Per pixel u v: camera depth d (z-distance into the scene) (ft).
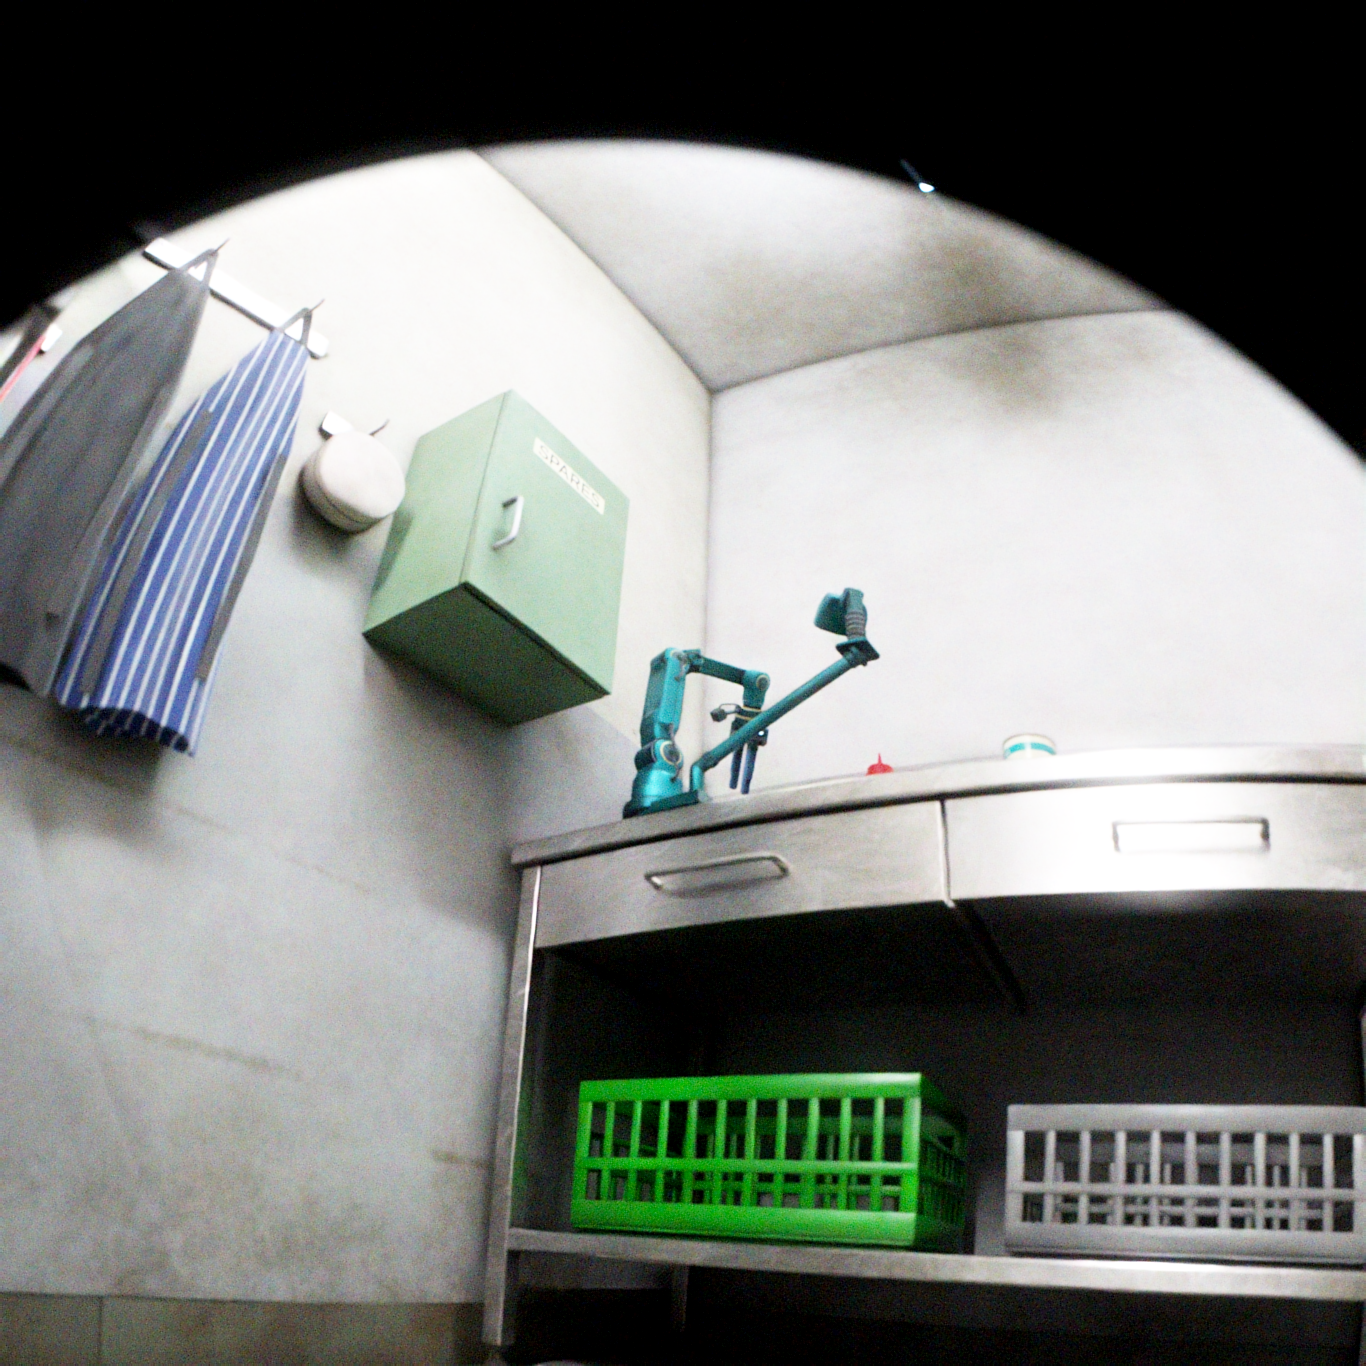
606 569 4.393
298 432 3.340
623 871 4.476
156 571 2.703
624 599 5.809
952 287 4.906
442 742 4.445
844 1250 3.700
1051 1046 5.160
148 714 2.849
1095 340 4.715
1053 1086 5.140
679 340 6.276
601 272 5.354
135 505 2.589
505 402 3.609
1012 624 5.349
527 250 4.513
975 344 5.399
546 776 5.174
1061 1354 4.968
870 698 5.971
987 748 5.462
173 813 3.215
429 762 4.380
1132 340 4.505
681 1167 4.492
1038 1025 5.214
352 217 3.143
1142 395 4.552
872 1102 5.798
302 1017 3.854
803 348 6.178
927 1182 4.065
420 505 3.832
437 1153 4.582
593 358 5.341
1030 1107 3.684
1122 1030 4.909
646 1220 4.568
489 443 3.610
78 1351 2.995
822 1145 5.968
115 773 2.967
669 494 6.332
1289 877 2.717
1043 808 3.318
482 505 3.543
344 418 3.552
